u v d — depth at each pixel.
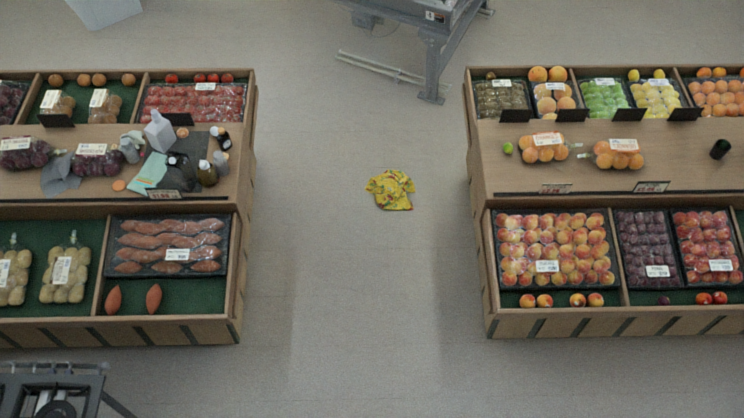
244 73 3.627
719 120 3.279
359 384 3.501
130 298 2.934
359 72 4.696
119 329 3.256
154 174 3.051
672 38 4.924
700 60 4.807
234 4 5.053
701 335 3.676
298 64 4.728
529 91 3.571
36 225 3.081
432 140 4.379
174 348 3.592
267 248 3.929
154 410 3.414
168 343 3.447
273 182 4.182
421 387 3.498
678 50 4.858
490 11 4.932
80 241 3.050
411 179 4.210
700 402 3.476
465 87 3.667
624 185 3.062
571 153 3.156
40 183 3.019
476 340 3.641
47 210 3.026
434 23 4.049
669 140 3.207
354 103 4.541
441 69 4.411
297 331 3.654
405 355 3.590
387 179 4.124
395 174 4.195
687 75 3.715
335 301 3.753
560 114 3.205
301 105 4.525
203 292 2.952
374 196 4.137
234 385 3.489
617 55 4.822
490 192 3.030
